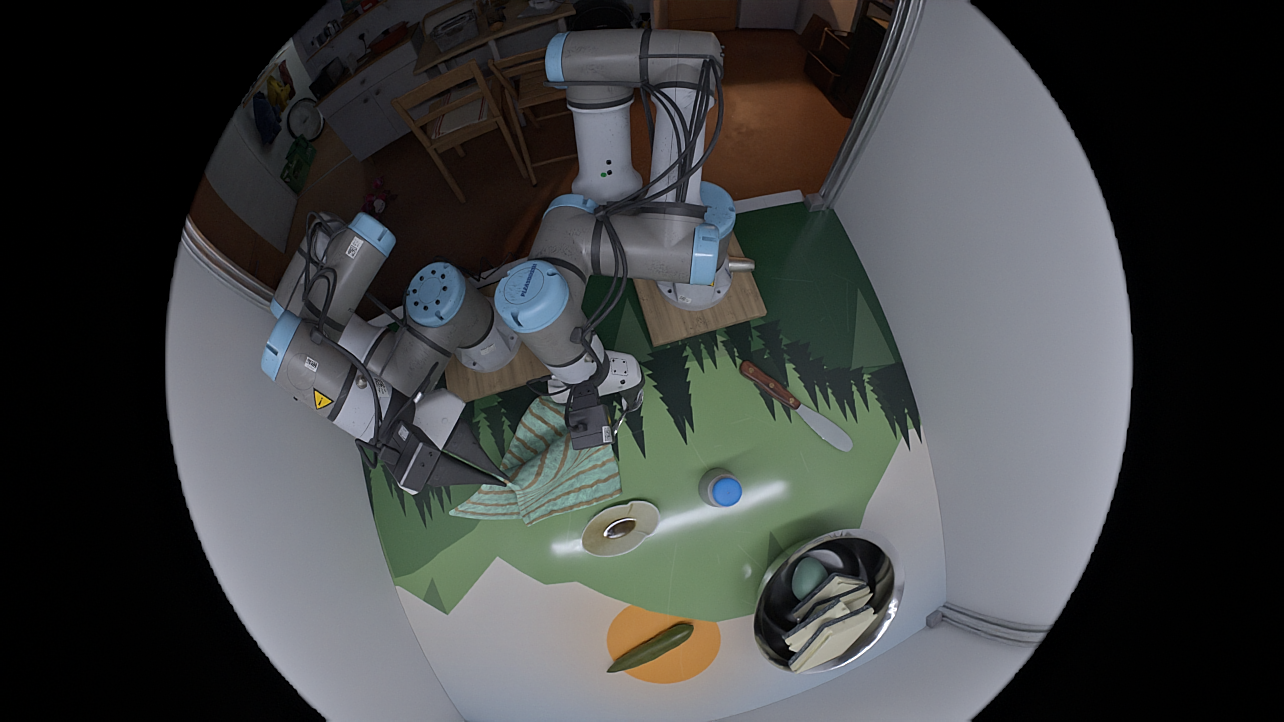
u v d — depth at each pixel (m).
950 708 0.181
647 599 0.576
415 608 0.573
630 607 0.573
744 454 0.626
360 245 0.316
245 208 1.307
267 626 0.162
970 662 0.274
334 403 0.264
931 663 0.367
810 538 0.542
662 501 0.615
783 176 1.791
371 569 0.539
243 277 0.339
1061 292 0.228
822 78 1.889
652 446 0.637
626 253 0.373
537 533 0.610
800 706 0.454
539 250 0.366
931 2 0.166
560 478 0.547
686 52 0.301
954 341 0.482
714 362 0.664
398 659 0.457
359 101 1.427
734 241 0.698
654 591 0.579
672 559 0.591
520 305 0.322
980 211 0.342
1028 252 0.274
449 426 0.359
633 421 0.648
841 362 0.653
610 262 0.380
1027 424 0.330
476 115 1.432
